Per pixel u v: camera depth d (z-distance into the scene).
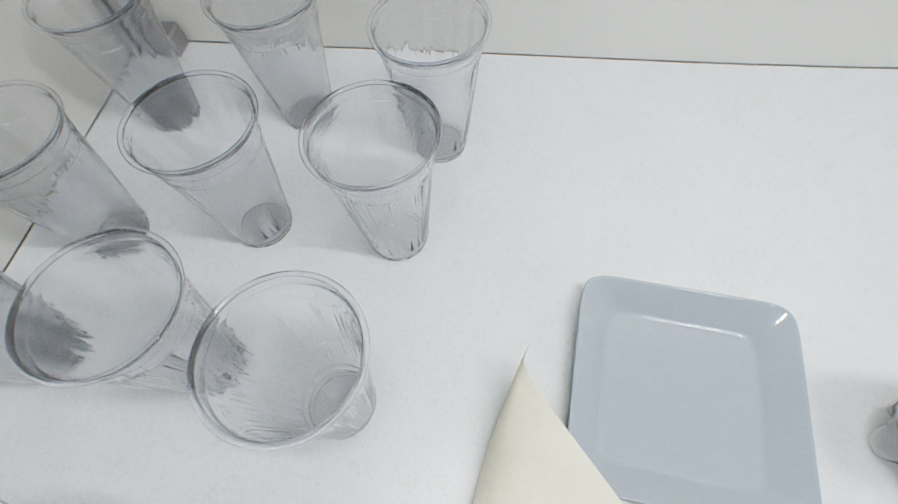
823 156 0.460
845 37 0.482
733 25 0.483
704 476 0.334
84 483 0.357
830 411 0.356
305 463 0.356
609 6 0.479
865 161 0.455
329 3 0.512
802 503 0.314
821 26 0.475
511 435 0.311
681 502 0.316
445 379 0.379
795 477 0.322
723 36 0.494
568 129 0.489
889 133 0.469
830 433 0.350
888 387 0.362
